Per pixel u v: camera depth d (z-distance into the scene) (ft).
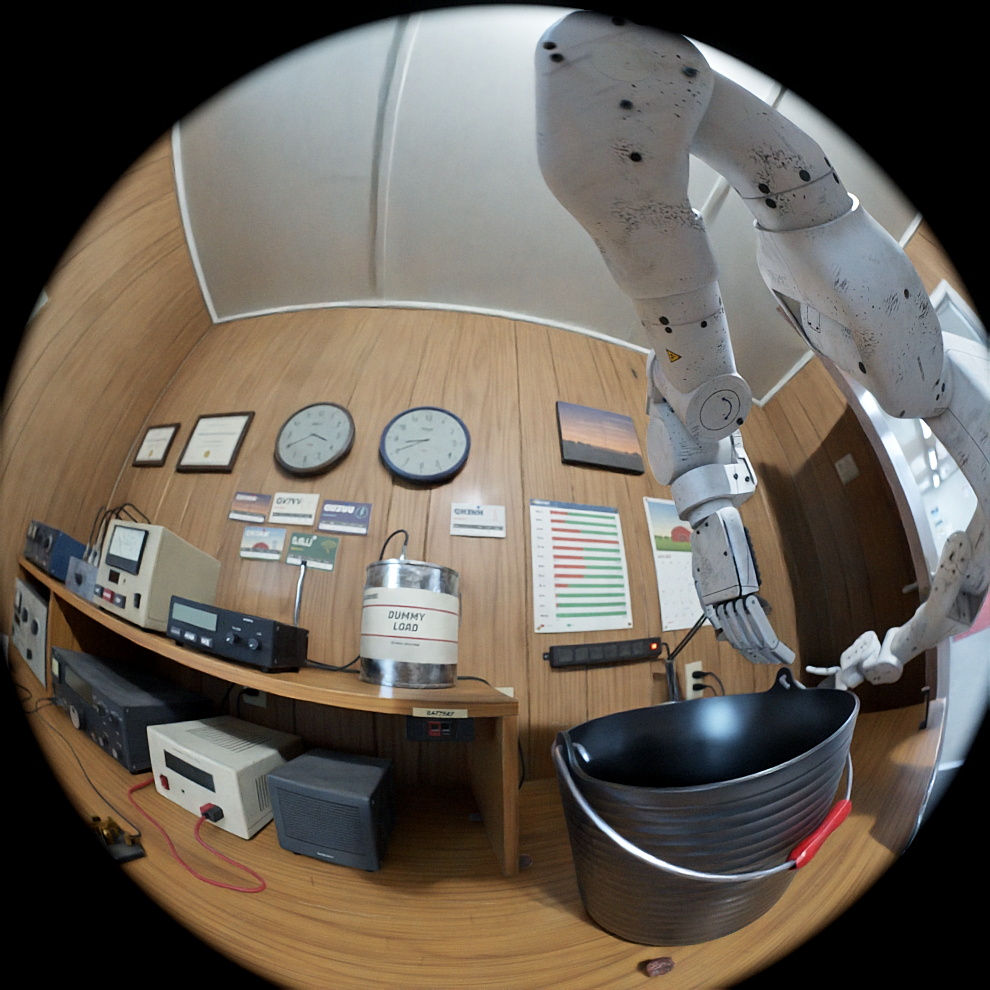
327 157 1.479
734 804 0.332
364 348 3.347
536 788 1.761
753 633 0.737
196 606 0.927
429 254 3.161
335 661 2.040
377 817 0.829
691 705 1.215
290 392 2.882
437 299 3.870
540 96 0.165
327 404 2.741
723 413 0.774
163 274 1.481
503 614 2.479
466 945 0.314
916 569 0.919
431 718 1.026
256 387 2.817
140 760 0.481
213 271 2.309
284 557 2.241
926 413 0.286
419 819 1.227
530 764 2.013
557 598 2.600
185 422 2.418
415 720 1.016
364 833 0.723
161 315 1.846
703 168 1.533
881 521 2.538
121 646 1.119
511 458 3.087
